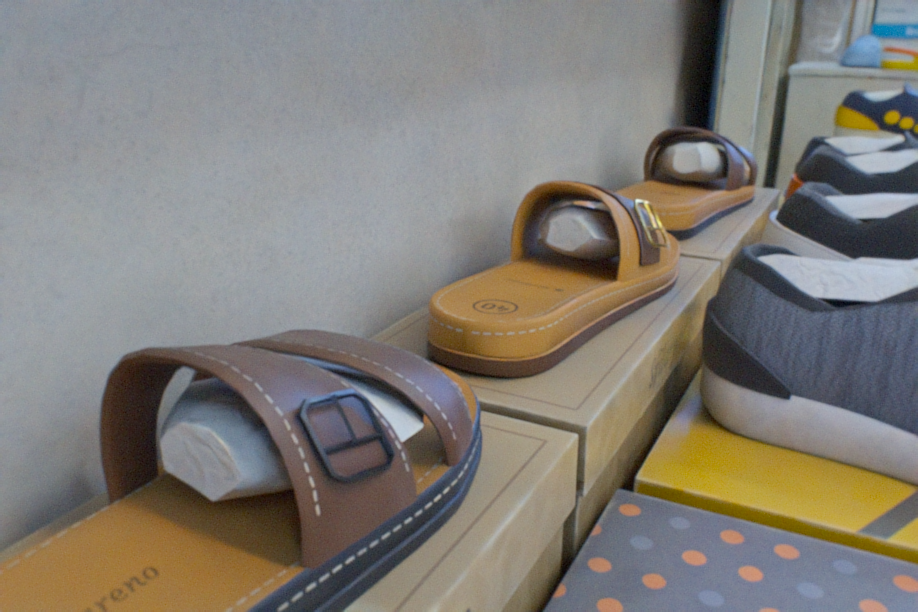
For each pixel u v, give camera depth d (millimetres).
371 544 270
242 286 395
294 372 263
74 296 313
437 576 282
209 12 349
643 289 536
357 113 455
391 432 276
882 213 628
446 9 521
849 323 454
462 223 590
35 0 280
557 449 365
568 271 539
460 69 550
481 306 457
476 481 339
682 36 1052
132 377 264
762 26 967
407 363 318
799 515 425
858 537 412
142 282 341
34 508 312
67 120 298
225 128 368
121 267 330
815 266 482
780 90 1942
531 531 339
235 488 252
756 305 482
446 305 453
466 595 287
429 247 553
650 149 813
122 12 311
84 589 234
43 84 287
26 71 281
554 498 361
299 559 253
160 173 340
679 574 379
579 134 774
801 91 1858
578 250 525
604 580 375
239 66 370
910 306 440
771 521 430
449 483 308
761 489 448
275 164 402
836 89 1825
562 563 420
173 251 353
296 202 421
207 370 239
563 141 741
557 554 392
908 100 1508
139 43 320
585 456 392
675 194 752
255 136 386
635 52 887
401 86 490
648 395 488
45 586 234
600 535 407
